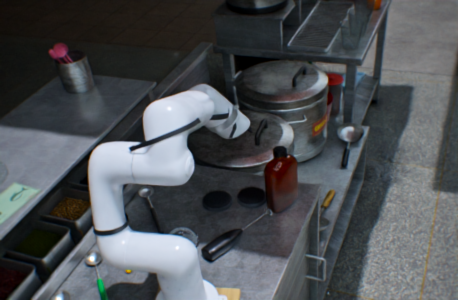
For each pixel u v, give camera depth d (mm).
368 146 2872
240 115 1139
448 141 2847
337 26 2376
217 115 1083
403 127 2984
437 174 2641
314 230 1585
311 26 2399
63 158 1149
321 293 1980
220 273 1240
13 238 1284
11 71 3986
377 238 2336
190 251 950
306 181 2016
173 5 4786
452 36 3828
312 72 2014
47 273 1256
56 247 1251
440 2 4333
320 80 1966
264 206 1410
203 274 1242
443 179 2608
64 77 1344
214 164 1629
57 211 1388
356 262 2238
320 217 1833
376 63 3011
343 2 2548
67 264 1257
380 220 2422
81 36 4402
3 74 3957
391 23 4091
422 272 2167
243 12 2182
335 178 2016
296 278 1545
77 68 1327
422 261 2212
